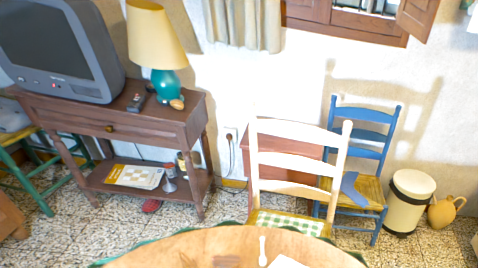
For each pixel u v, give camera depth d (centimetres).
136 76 180.4
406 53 167.8
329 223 153.1
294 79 177.9
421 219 240.1
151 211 202.7
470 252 221.8
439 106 187.4
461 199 238.6
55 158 185.7
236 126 199.2
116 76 151.8
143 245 92.5
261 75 176.9
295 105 188.4
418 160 214.3
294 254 94.4
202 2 146.1
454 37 162.8
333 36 163.0
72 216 193.2
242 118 195.2
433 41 163.9
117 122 156.4
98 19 140.2
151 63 144.6
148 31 138.9
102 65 142.0
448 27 159.8
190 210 211.2
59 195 203.4
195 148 211.6
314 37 163.4
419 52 167.4
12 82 187.6
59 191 205.8
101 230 188.9
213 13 150.8
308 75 176.2
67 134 208.3
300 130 121.0
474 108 188.2
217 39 158.1
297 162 131.6
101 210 199.8
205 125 186.7
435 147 206.9
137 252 86.9
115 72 151.0
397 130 198.6
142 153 215.7
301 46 166.3
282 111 191.2
